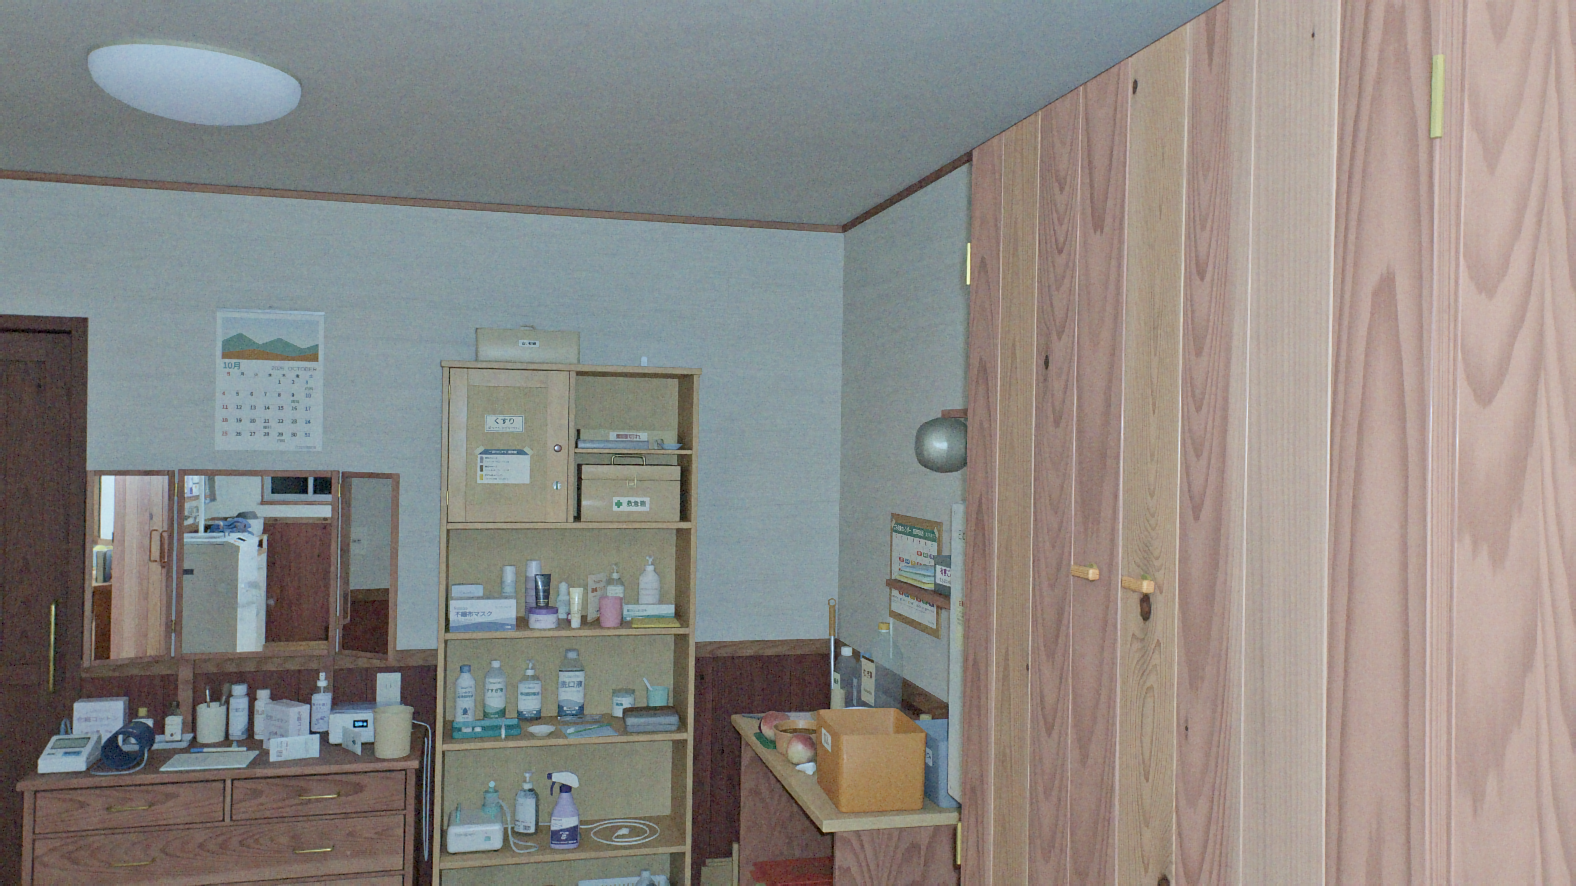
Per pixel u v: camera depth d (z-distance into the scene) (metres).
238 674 3.667
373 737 3.524
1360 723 0.976
